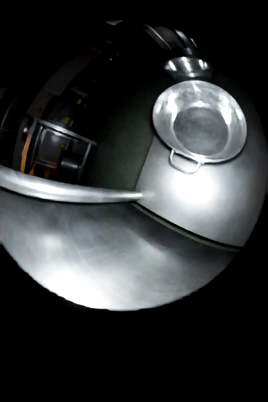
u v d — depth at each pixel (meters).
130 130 0.785
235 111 0.071
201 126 0.212
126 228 0.238
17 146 1.150
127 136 0.791
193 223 0.179
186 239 0.207
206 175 0.194
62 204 0.223
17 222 0.059
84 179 1.164
